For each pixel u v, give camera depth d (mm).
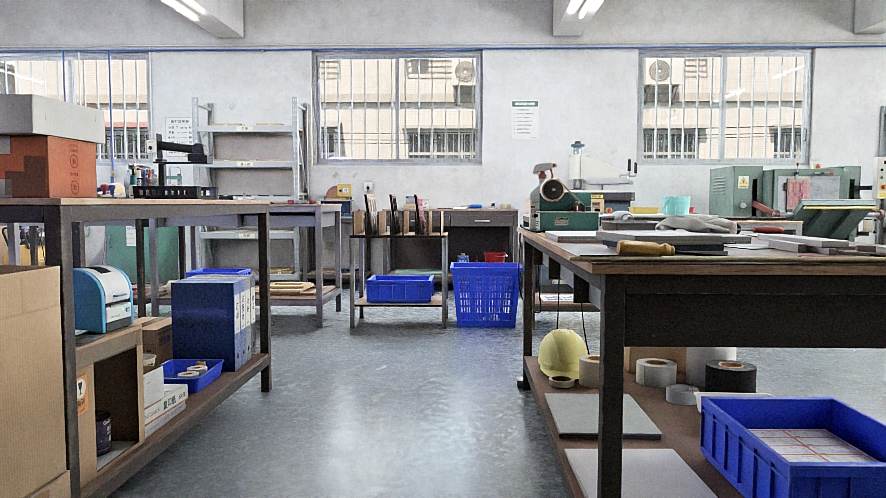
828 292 1285
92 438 1674
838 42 6969
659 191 7140
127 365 1933
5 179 1560
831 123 7042
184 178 7280
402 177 7210
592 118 7111
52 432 1454
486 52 7098
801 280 1285
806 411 1862
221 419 2719
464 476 2156
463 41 7097
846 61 6996
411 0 7085
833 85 7016
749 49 7065
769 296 1329
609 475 1321
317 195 7250
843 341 1330
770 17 6989
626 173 6478
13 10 7215
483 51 7098
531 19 7062
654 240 1463
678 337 1339
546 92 7107
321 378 3355
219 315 2744
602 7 7032
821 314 1328
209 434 2543
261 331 3091
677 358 2808
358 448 2401
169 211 2057
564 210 2651
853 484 1408
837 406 1838
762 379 3347
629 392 2535
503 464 2256
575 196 2583
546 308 4612
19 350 1350
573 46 7067
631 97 7084
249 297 2956
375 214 4914
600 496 1329
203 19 6447
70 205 1546
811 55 7051
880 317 1325
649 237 1461
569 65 7081
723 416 1728
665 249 1319
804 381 3310
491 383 3266
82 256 3106
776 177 6133
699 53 7128
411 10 7092
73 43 7219
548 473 2181
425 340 4283
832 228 5919
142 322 2920
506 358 3791
